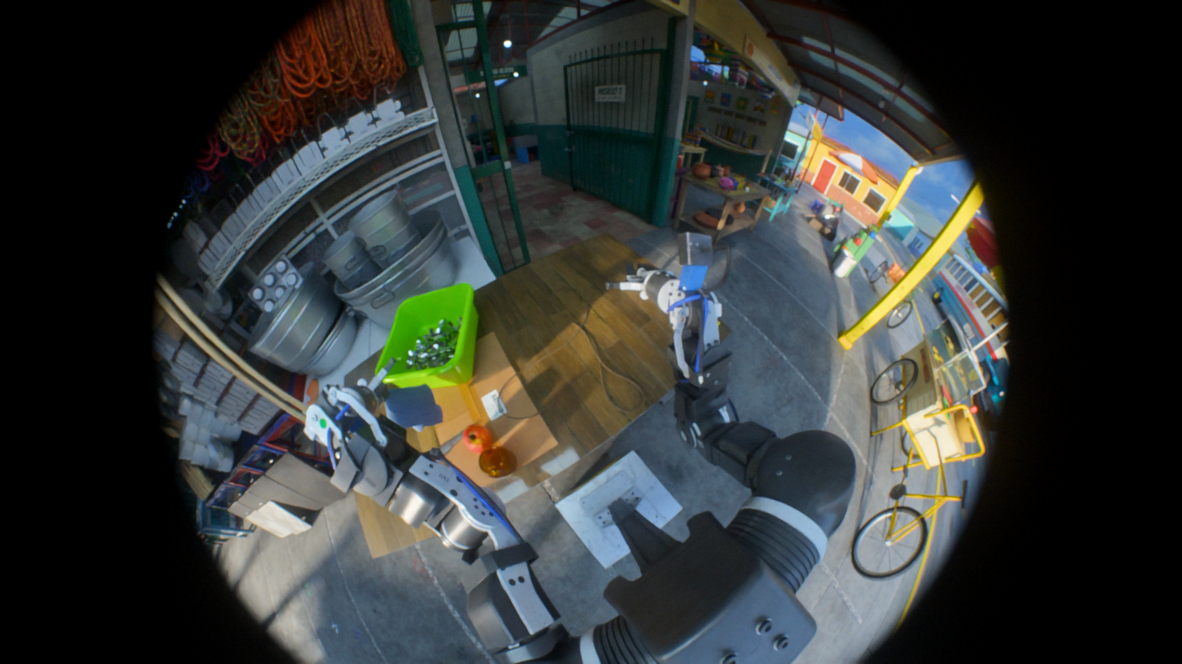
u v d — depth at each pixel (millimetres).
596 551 578
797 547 73
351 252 556
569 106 2204
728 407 1292
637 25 750
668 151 1714
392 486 149
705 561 106
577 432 533
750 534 107
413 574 694
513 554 157
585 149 2620
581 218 2673
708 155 4099
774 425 1173
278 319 375
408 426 382
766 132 2518
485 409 566
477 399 582
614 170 2490
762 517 112
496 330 716
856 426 994
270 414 422
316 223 583
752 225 2546
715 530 136
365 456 141
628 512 475
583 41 1195
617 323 712
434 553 811
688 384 315
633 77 1248
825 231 2953
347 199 646
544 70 1914
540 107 2623
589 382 607
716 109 2989
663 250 2236
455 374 526
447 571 754
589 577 792
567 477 1132
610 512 557
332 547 617
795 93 1354
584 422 547
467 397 585
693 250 240
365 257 629
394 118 418
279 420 457
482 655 413
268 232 342
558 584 768
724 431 274
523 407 569
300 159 251
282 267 476
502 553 153
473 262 1072
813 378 1320
